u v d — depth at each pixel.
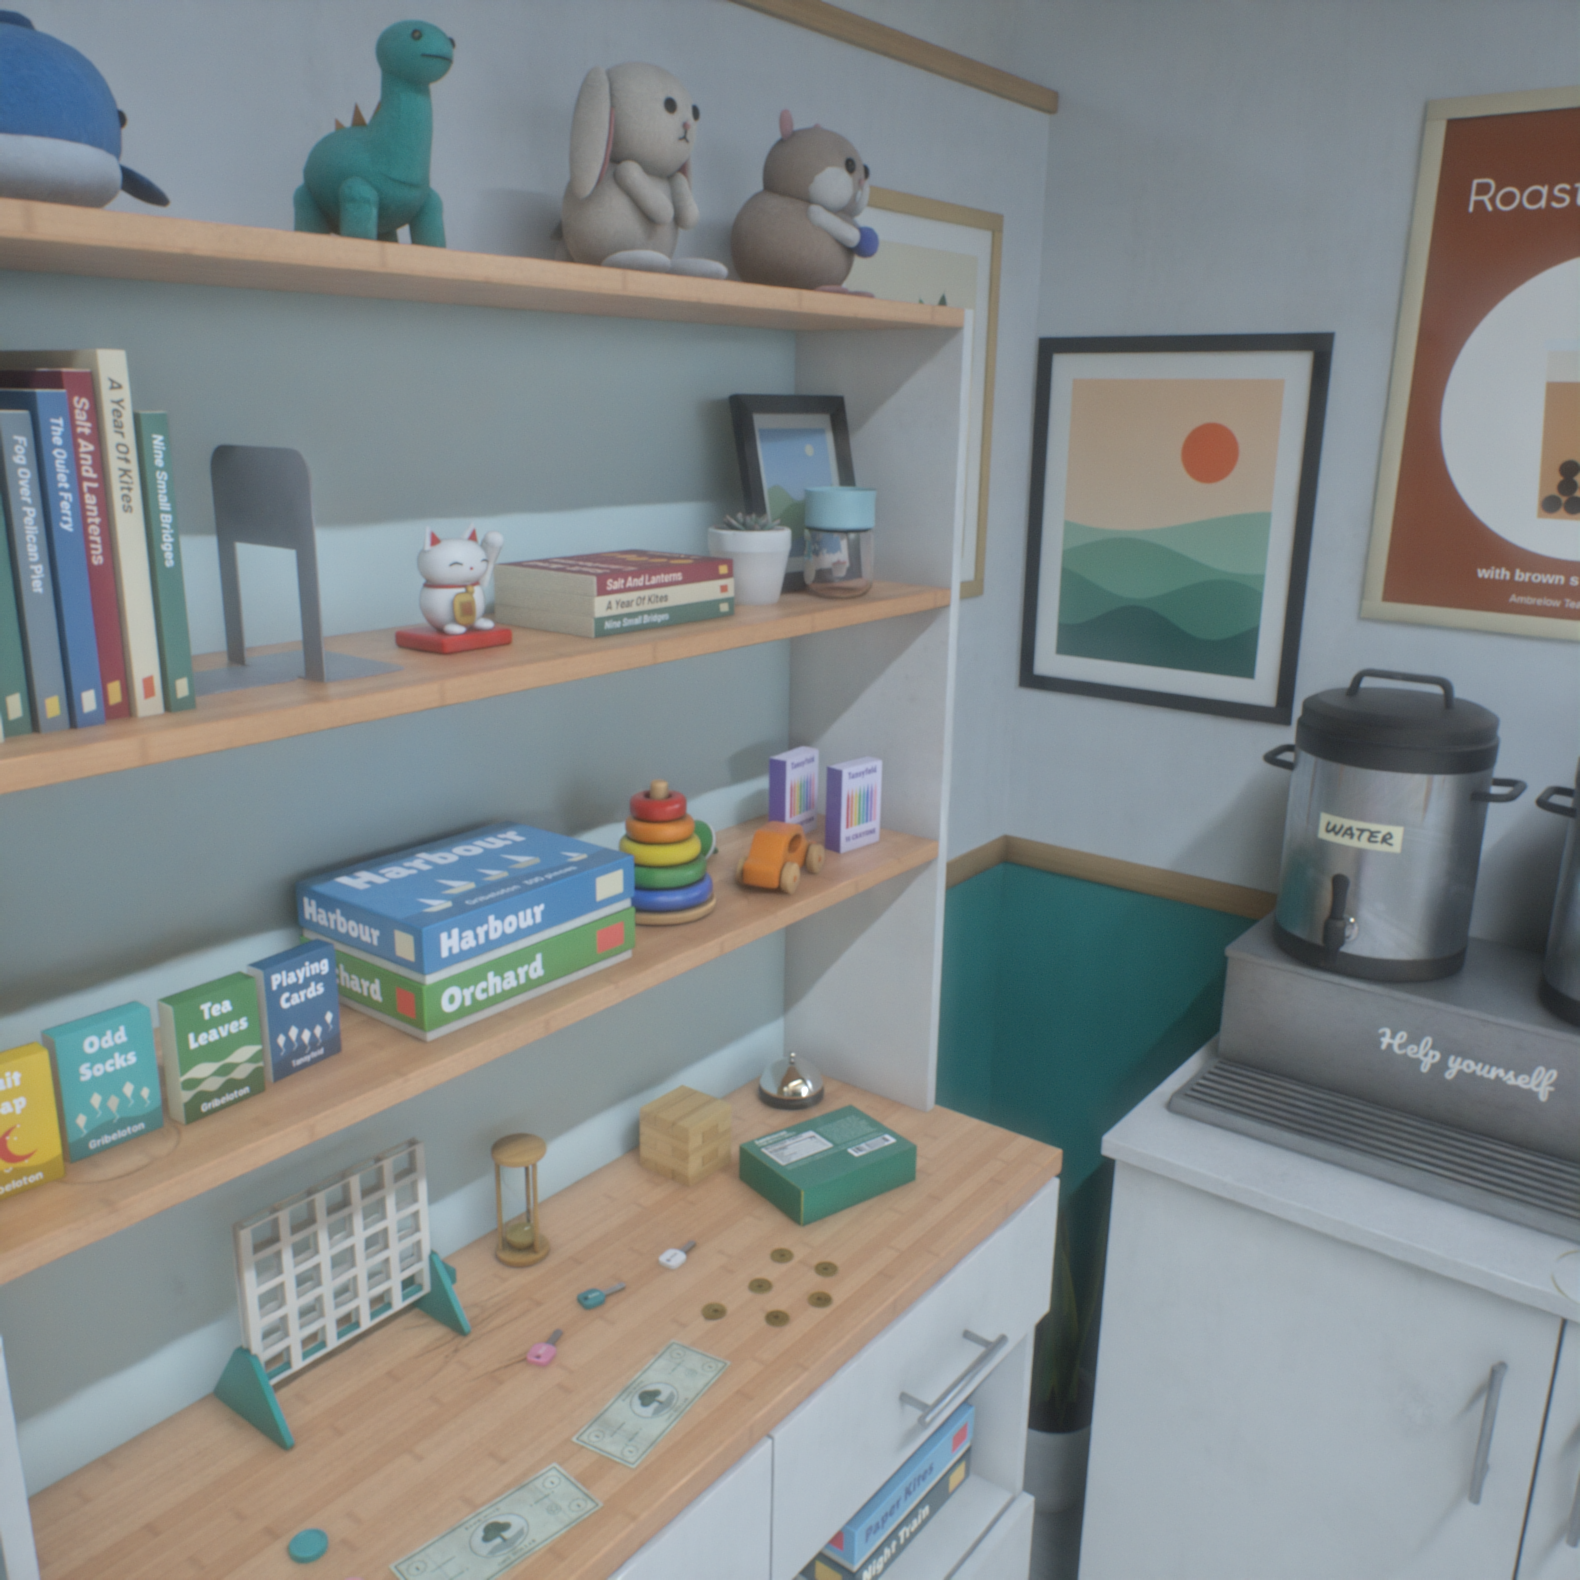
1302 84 1.844
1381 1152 1.647
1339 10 1.800
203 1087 1.003
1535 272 1.726
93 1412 1.168
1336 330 1.881
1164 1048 2.259
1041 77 2.054
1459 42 1.727
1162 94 1.955
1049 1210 1.678
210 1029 1.000
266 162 1.118
